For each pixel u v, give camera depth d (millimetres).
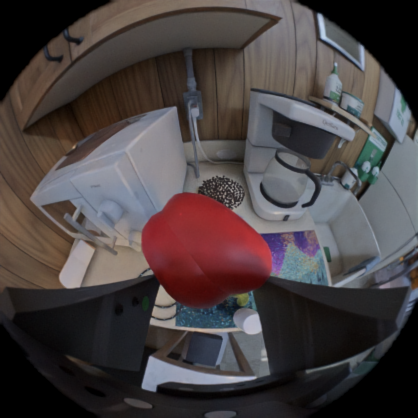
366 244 351
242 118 420
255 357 590
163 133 251
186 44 156
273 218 346
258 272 57
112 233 268
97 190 150
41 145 188
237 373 157
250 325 141
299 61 158
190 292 57
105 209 156
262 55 189
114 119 392
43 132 174
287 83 258
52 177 162
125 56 132
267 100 186
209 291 58
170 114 282
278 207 337
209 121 439
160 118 227
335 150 424
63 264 324
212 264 59
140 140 164
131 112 383
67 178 131
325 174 568
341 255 560
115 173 128
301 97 285
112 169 123
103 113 355
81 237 332
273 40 119
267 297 57
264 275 58
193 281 58
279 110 158
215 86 321
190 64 235
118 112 370
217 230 64
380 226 354
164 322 225
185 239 67
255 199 366
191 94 317
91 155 158
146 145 184
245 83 299
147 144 187
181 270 60
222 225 65
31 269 150
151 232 71
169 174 307
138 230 243
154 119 223
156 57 210
